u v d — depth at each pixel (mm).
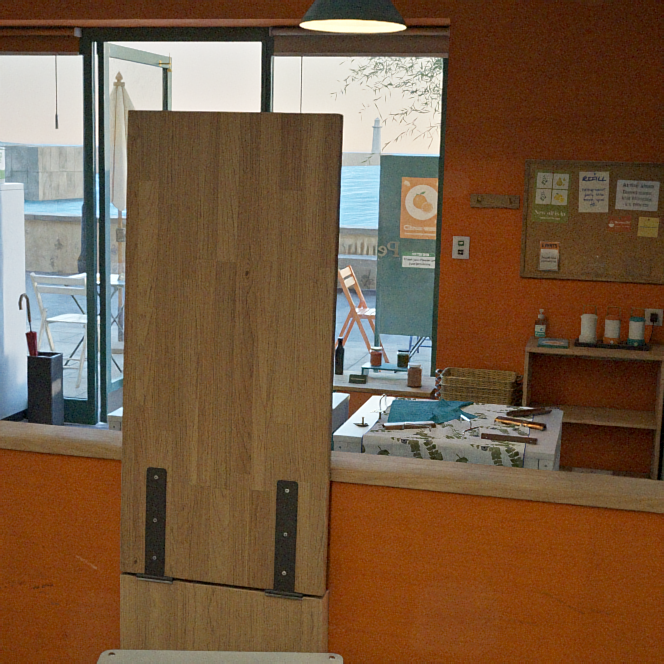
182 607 2313
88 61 6792
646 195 5738
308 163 2148
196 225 2216
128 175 2241
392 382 6372
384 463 2270
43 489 2419
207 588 2292
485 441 4041
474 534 2196
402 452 4027
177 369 2256
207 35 6595
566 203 5842
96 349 7123
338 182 2141
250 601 2272
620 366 5914
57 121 6853
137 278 2258
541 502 2154
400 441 4027
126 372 2284
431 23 6111
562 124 5800
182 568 2297
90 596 2430
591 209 5816
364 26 4378
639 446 5953
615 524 2125
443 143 6352
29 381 6921
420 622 2252
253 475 2239
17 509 2442
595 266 5855
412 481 2199
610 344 5666
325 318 2170
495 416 4432
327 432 2193
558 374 6000
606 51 5693
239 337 2217
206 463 2261
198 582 2305
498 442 4032
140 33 6695
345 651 2302
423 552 2228
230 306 2215
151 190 2232
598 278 5853
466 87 5891
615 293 5863
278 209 2172
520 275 5950
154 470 2288
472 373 6067
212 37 6579
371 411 4336
